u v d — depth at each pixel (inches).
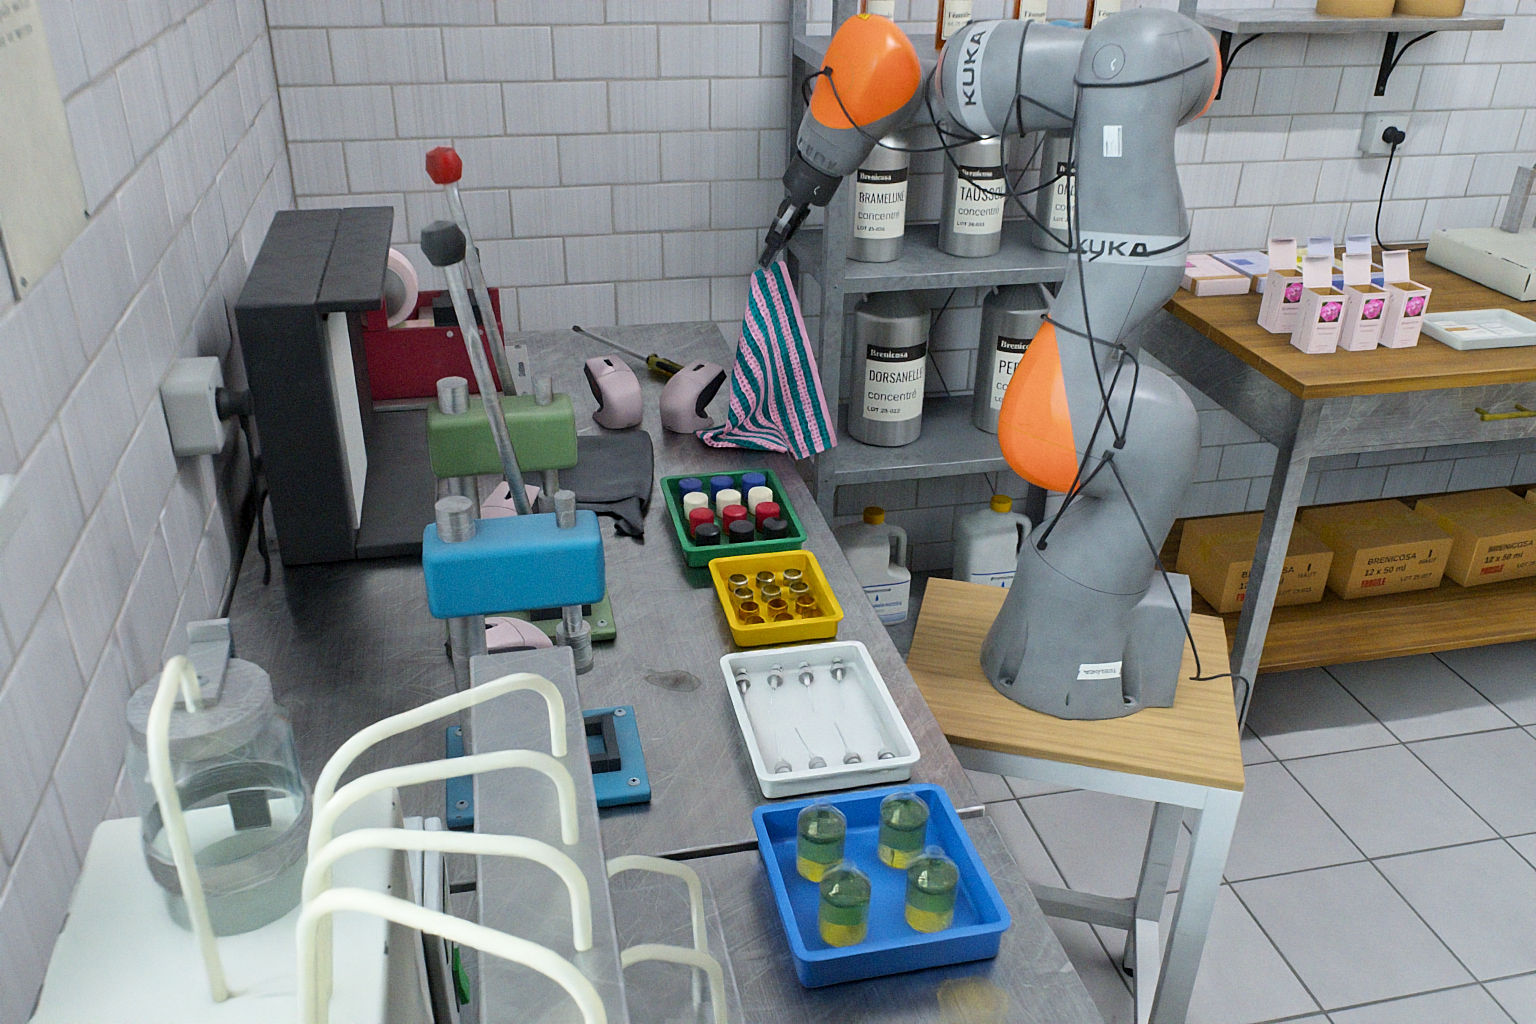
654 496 68.86
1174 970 66.10
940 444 103.47
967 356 112.29
